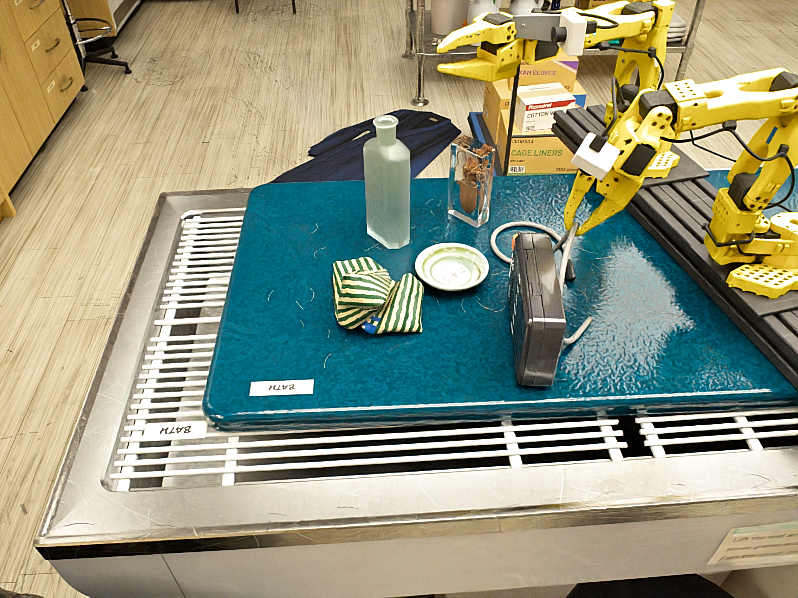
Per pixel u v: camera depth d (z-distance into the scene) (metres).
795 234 0.739
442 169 2.880
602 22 0.760
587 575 0.746
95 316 2.195
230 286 0.857
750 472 0.672
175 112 3.329
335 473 0.831
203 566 0.669
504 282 0.857
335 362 0.754
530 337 0.664
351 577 0.708
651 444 0.704
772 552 0.740
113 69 3.759
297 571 0.690
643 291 0.841
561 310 0.663
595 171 0.621
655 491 0.657
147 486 0.774
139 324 0.847
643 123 0.645
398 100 3.401
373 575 0.708
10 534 1.605
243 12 4.462
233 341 0.781
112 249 2.472
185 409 0.901
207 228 1.050
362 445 0.863
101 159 2.982
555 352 0.676
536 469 0.679
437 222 0.960
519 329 0.701
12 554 1.565
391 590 0.737
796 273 0.769
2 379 1.988
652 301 0.827
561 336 0.660
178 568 0.669
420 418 0.711
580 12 0.762
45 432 1.838
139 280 0.913
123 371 0.786
